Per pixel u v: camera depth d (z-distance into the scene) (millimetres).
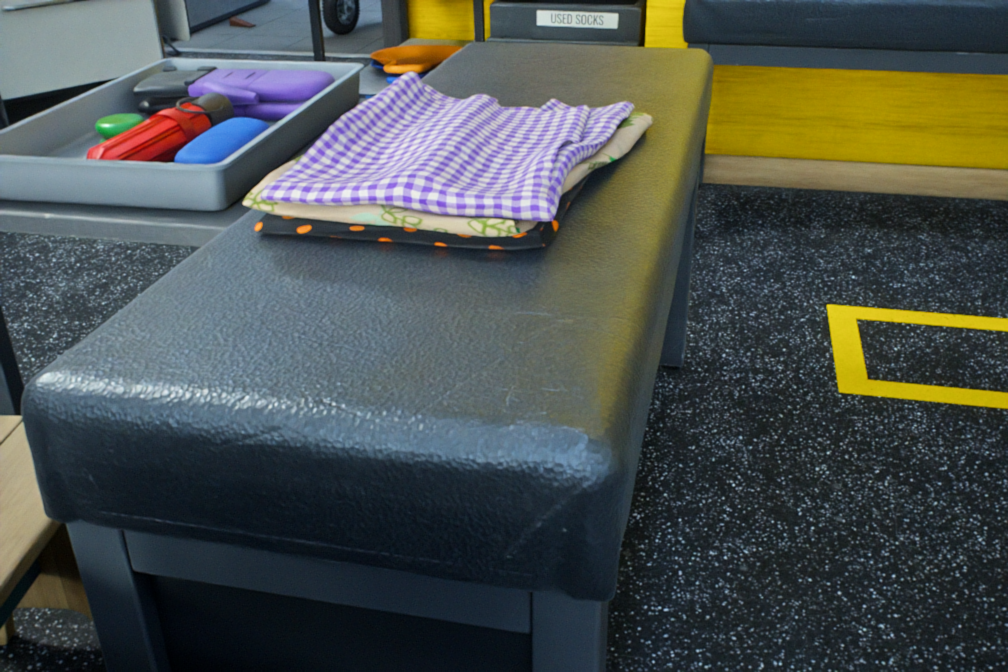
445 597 573
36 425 570
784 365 1560
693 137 1012
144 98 1289
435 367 568
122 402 554
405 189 707
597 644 563
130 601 637
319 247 726
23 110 2565
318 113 1164
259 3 4618
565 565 532
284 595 625
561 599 552
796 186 2290
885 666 1008
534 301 642
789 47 1821
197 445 546
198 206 951
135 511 584
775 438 1378
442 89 1144
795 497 1259
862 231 2053
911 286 1813
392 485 527
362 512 541
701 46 1854
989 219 2104
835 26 1778
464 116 870
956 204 2186
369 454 522
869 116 2197
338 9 3927
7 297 1823
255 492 552
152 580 647
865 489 1272
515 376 558
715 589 1112
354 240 736
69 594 1009
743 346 1617
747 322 1693
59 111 1122
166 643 673
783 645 1036
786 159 2267
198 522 576
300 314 628
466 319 620
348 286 666
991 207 2167
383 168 792
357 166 802
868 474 1301
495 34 2618
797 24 1791
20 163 962
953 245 1981
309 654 645
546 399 536
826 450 1351
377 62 3021
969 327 1665
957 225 2076
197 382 558
